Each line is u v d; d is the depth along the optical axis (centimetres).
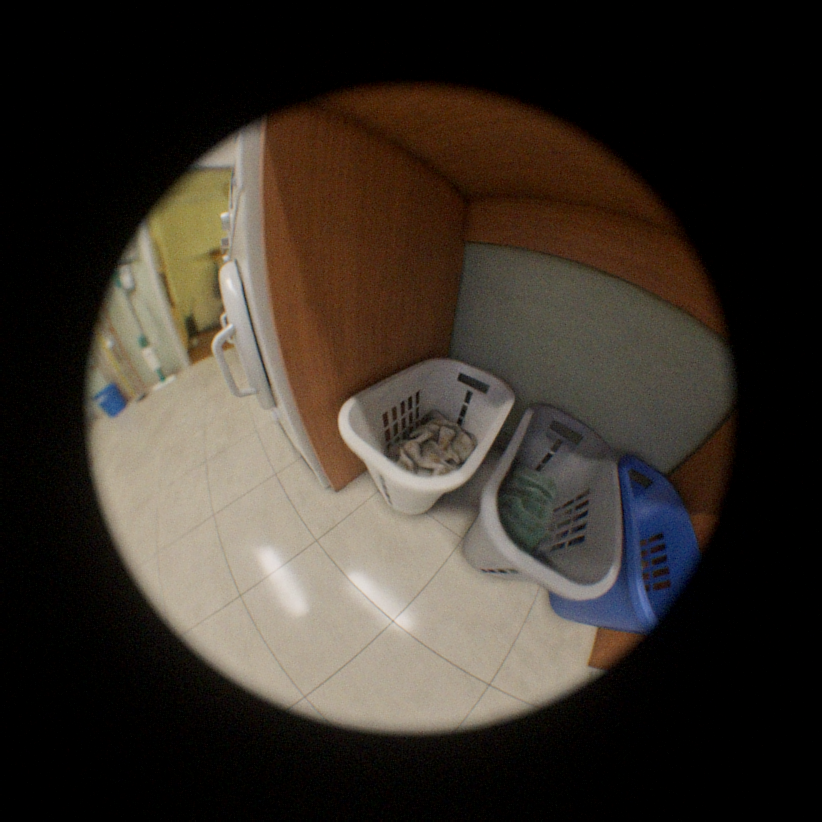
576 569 18.0
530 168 14.2
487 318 55.6
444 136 11.6
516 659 16.9
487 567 29.7
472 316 58.7
